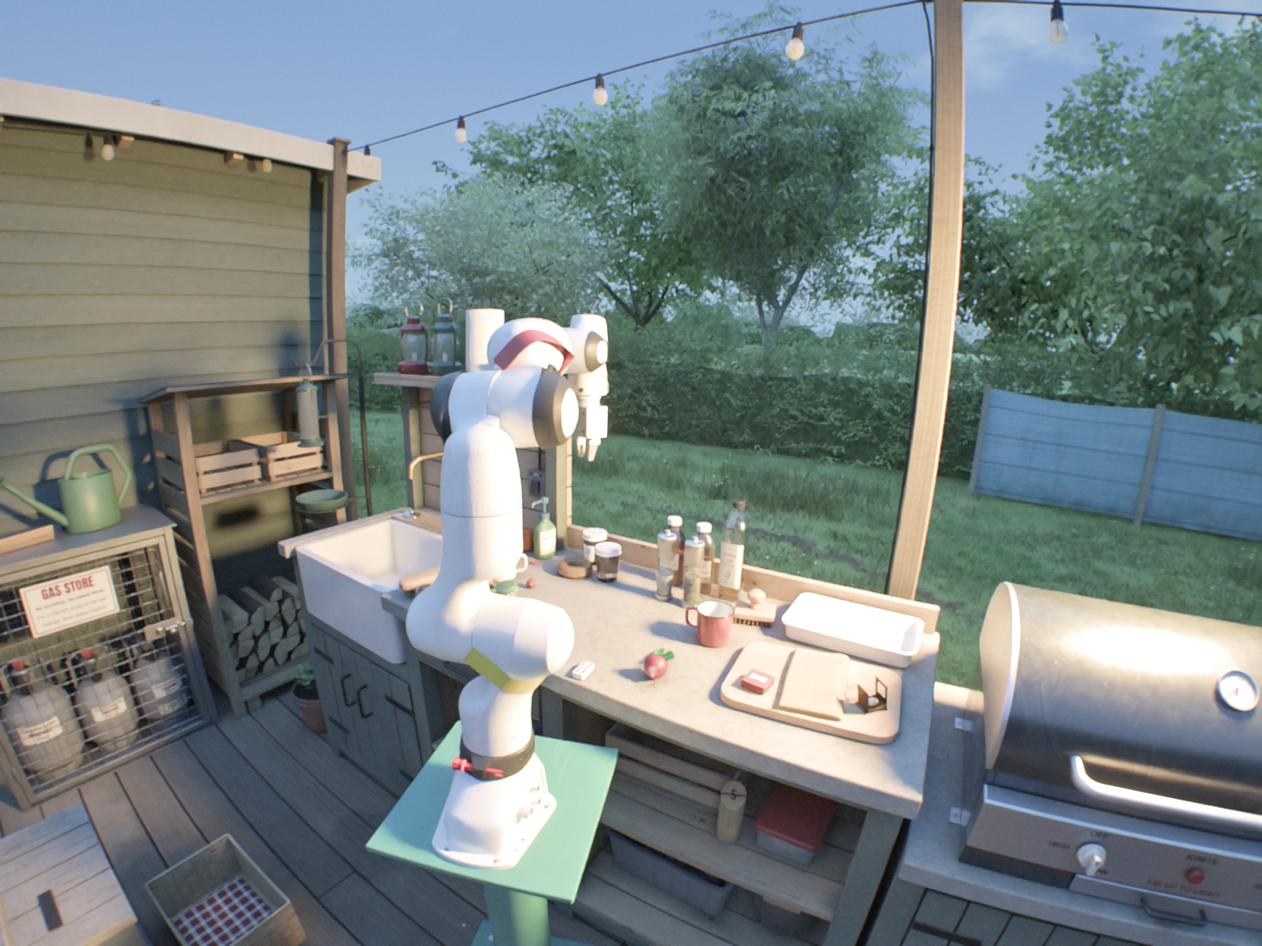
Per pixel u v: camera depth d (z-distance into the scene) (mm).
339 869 1381
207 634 1934
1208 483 5740
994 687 839
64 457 1627
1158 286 5600
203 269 2001
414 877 1402
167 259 1854
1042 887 680
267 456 2040
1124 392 6742
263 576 2304
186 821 1416
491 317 1642
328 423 2224
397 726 1532
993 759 731
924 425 1245
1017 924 712
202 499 1779
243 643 2057
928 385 1224
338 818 1573
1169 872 577
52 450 1586
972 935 755
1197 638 696
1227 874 531
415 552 1900
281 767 1750
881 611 1286
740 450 10211
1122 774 634
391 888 1351
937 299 1176
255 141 1872
